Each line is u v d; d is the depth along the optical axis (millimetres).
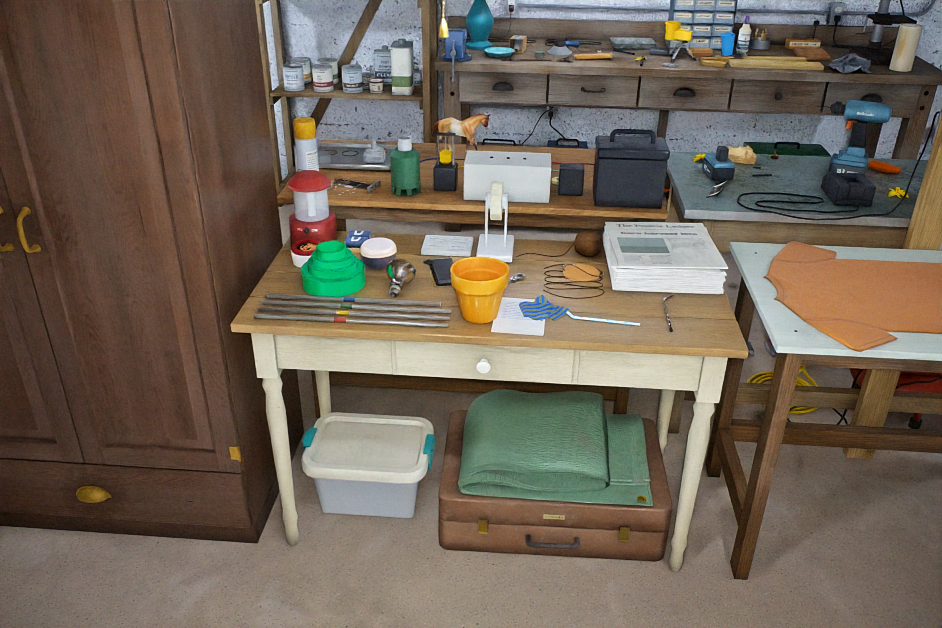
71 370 2138
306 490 2631
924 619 2212
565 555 2389
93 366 2130
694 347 1928
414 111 4726
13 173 1873
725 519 2535
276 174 4593
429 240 2398
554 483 2346
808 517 2546
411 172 2495
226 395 2136
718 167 2646
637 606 2241
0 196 1905
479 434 2432
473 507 2321
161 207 1891
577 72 3900
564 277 2230
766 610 2233
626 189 2433
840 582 2321
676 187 2621
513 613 2216
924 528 2509
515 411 2496
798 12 4268
